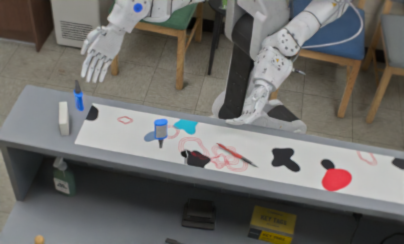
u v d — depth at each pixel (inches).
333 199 60.33
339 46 116.28
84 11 130.32
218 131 66.09
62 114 63.69
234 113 90.21
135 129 65.47
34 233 69.73
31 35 137.77
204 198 75.29
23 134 63.88
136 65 136.70
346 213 74.52
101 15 132.20
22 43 139.99
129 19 62.57
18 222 70.66
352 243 71.70
